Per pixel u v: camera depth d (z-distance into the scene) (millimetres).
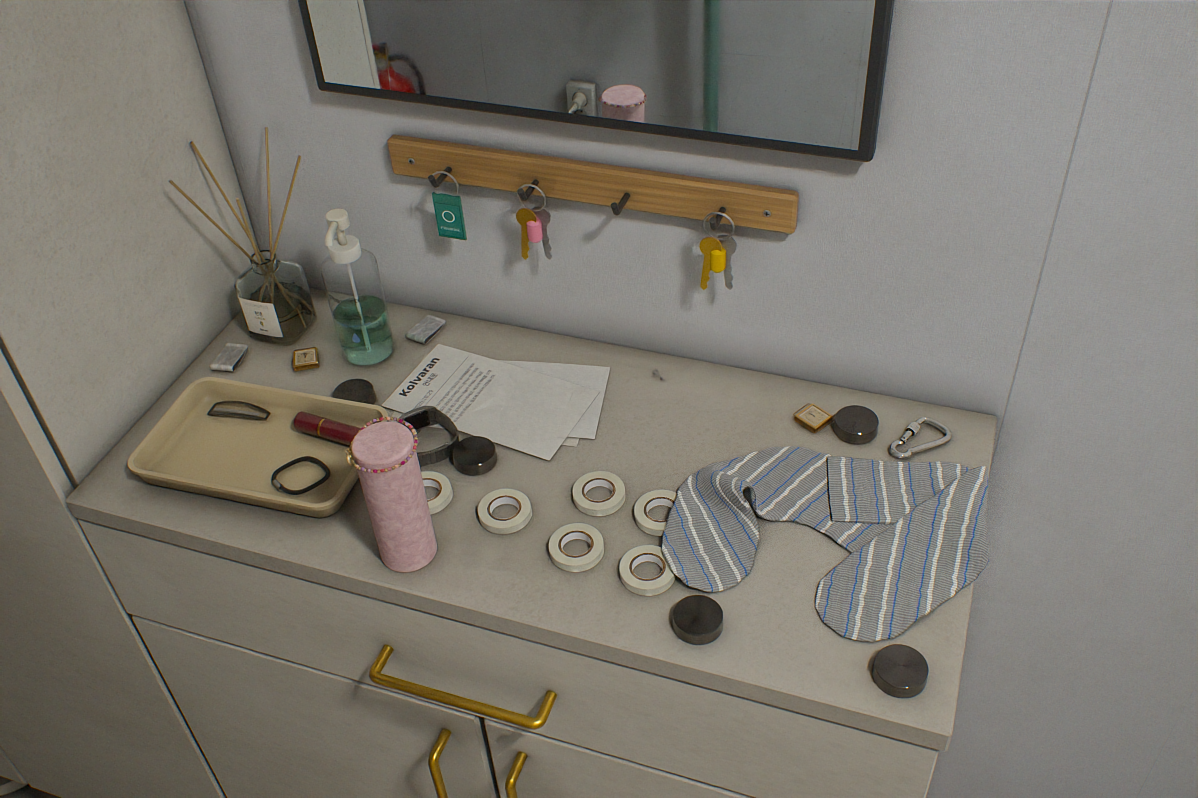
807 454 1047
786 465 1038
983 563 938
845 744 890
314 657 1098
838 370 1112
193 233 1163
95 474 1080
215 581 1065
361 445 898
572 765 1064
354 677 1097
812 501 1004
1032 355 1025
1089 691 1292
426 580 965
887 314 1049
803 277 1054
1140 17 810
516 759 1075
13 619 1285
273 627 1086
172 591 1108
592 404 1116
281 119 1143
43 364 1003
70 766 1549
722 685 891
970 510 972
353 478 1029
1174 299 943
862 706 855
